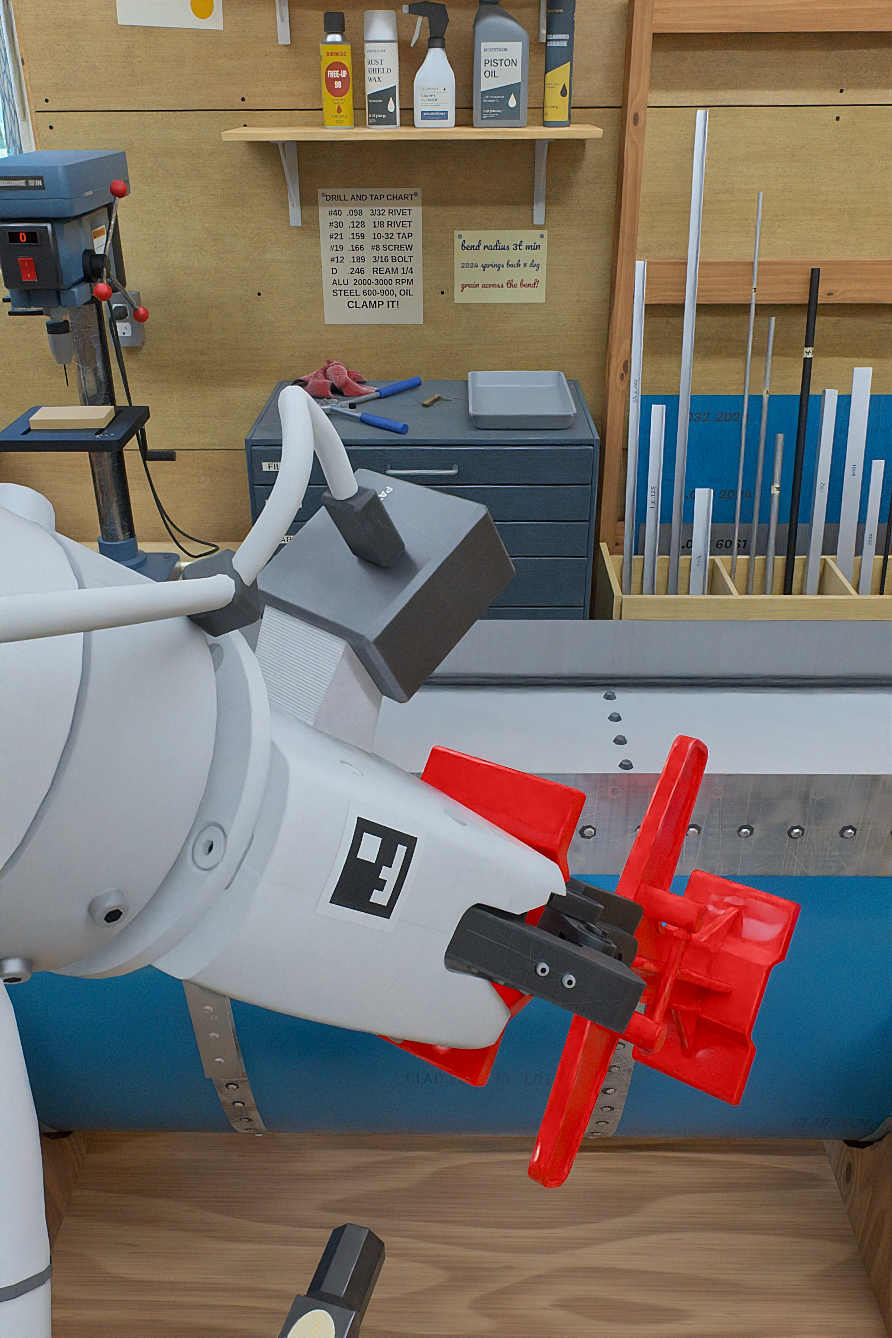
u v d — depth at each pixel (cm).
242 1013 64.0
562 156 232.4
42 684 16.1
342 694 23.6
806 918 58.9
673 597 233.7
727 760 63.3
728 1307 73.8
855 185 233.9
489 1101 70.5
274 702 24.3
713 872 57.4
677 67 224.3
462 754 32.3
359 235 240.4
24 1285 8.0
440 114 215.8
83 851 17.0
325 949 20.3
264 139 211.1
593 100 227.4
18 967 18.2
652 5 210.0
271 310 248.3
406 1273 76.1
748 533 264.3
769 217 237.2
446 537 23.5
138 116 230.4
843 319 246.8
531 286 244.7
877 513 248.4
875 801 54.9
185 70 226.3
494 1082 68.5
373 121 216.5
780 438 243.7
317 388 237.5
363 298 246.5
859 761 63.1
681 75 225.0
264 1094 70.3
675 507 249.2
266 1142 85.4
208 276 245.1
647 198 235.9
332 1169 83.3
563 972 23.9
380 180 235.3
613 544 261.4
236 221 239.7
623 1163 83.6
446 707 68.8
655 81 225.6
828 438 241.7
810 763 63.0
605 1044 41.2
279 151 233.0
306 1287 75.2
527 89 213.9
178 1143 85.4
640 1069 67.1
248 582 19.8
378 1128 74.9
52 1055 67.2
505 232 239.5
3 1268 7.8
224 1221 79.6
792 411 253.2
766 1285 75.1
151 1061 67.5
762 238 239.2
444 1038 23.8
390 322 248.9
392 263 242.9
